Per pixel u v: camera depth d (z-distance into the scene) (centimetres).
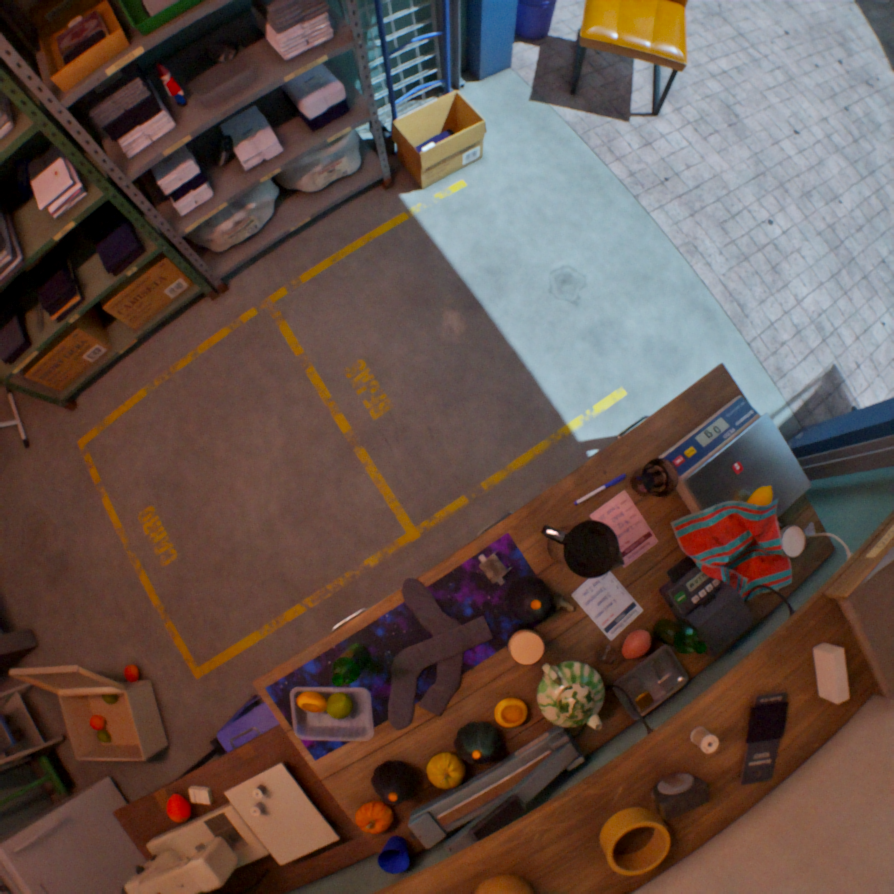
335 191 224.2
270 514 217.3
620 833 63.7
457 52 221.2
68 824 154.4
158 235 174.1
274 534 216.1
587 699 107.2
